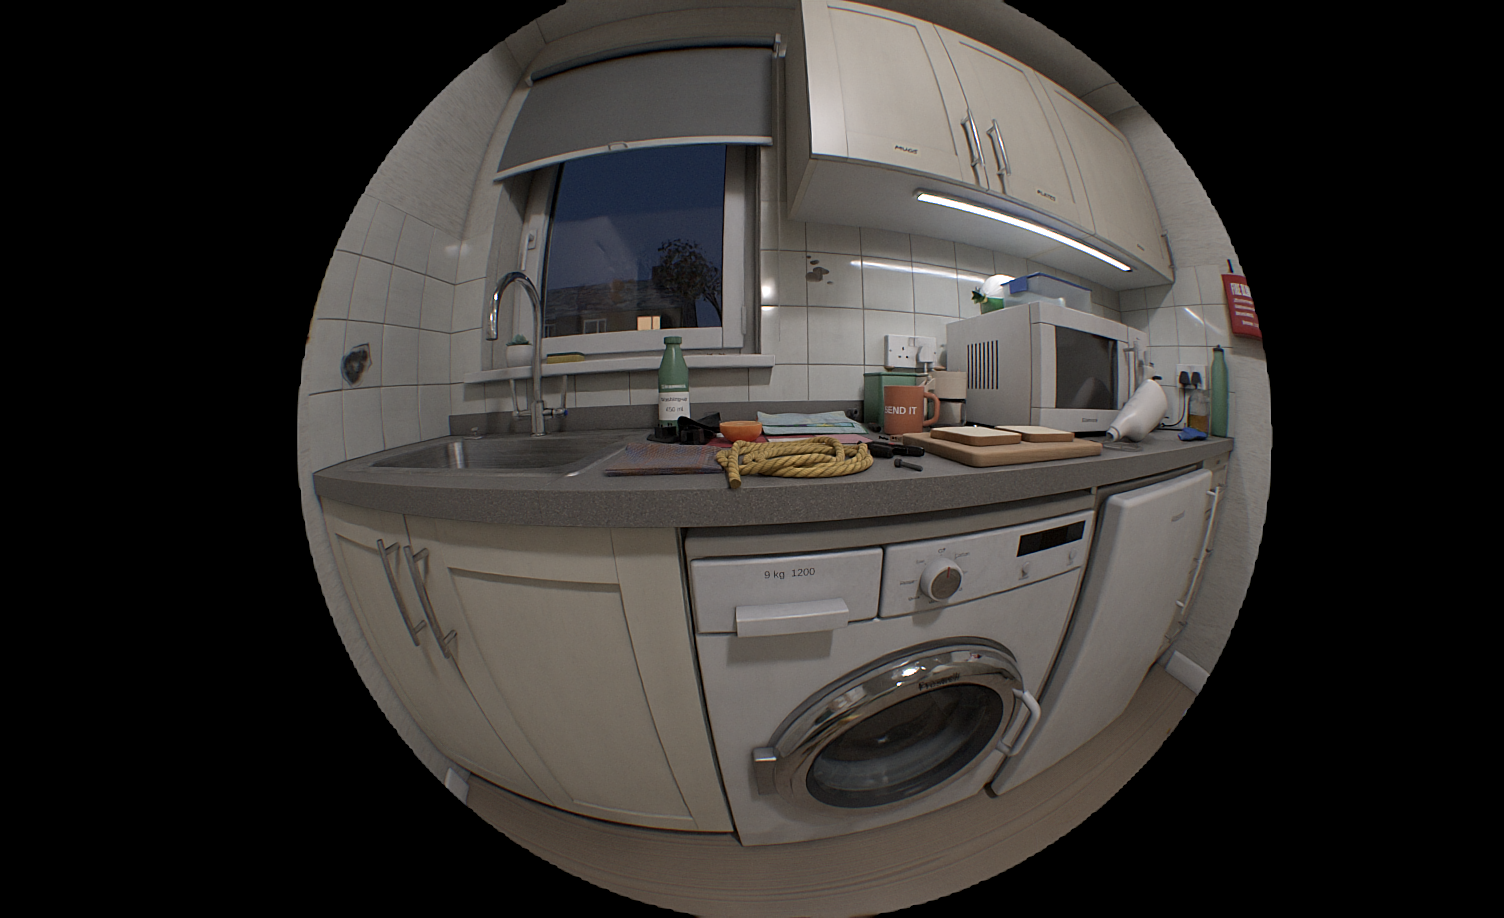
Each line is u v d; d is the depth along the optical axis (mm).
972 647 422
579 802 408
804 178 663
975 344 798
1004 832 383
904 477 373
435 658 335
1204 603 575
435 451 599
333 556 272
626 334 1009
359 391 425
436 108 288
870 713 382
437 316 707
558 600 362
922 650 423
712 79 768
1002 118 607
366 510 295
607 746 398
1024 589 446
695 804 428
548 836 339
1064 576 459
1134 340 629
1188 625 628
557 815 443
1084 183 651
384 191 301
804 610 376
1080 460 418
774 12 688
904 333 963
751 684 405
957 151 600
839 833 506
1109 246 711
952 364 907
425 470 356
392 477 317
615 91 730
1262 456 348
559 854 276
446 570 328
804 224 889
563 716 382
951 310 973
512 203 823
